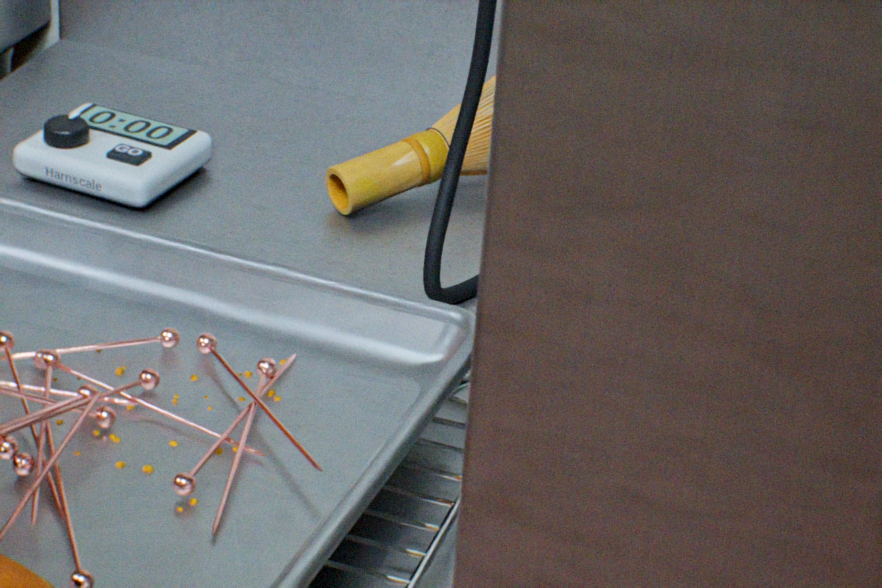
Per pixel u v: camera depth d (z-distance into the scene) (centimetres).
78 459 65.6
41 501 63.3
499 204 21.3
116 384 69.9
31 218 77.1
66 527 62.1
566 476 22.6
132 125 89.7
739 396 21.3
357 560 64.9
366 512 64.7
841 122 19.5
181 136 89.1
